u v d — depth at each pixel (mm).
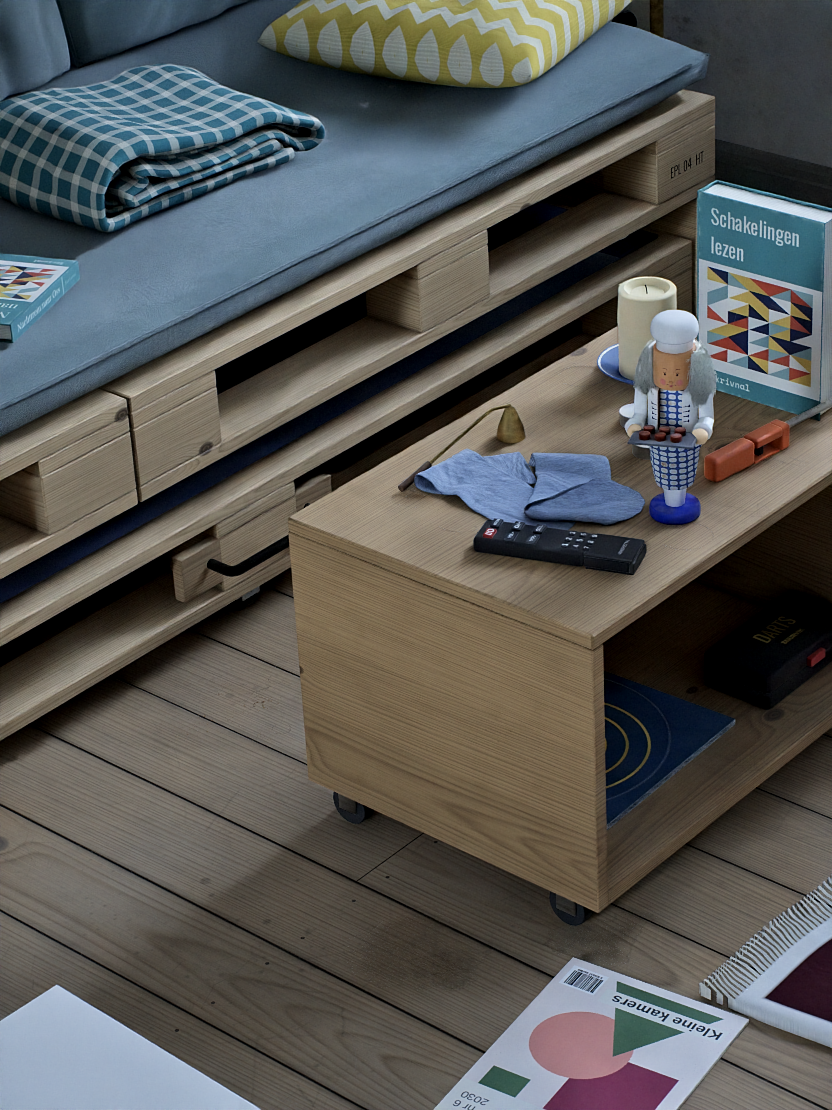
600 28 4080
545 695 2886
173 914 3116
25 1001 2995
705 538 2963
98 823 3276
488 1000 2958
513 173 3796
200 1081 1675
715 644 3310
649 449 3116
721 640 3317
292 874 3170
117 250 3485
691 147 4093
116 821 3277
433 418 3977
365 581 3003
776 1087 2818
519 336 3914
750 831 3199
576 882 2977
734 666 3270
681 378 2909
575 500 3028
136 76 3717
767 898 3089
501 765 2979
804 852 3160
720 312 3211
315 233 3532
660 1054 2863
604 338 3400
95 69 4006
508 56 3755
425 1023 2931
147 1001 2985
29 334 3264
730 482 3067
